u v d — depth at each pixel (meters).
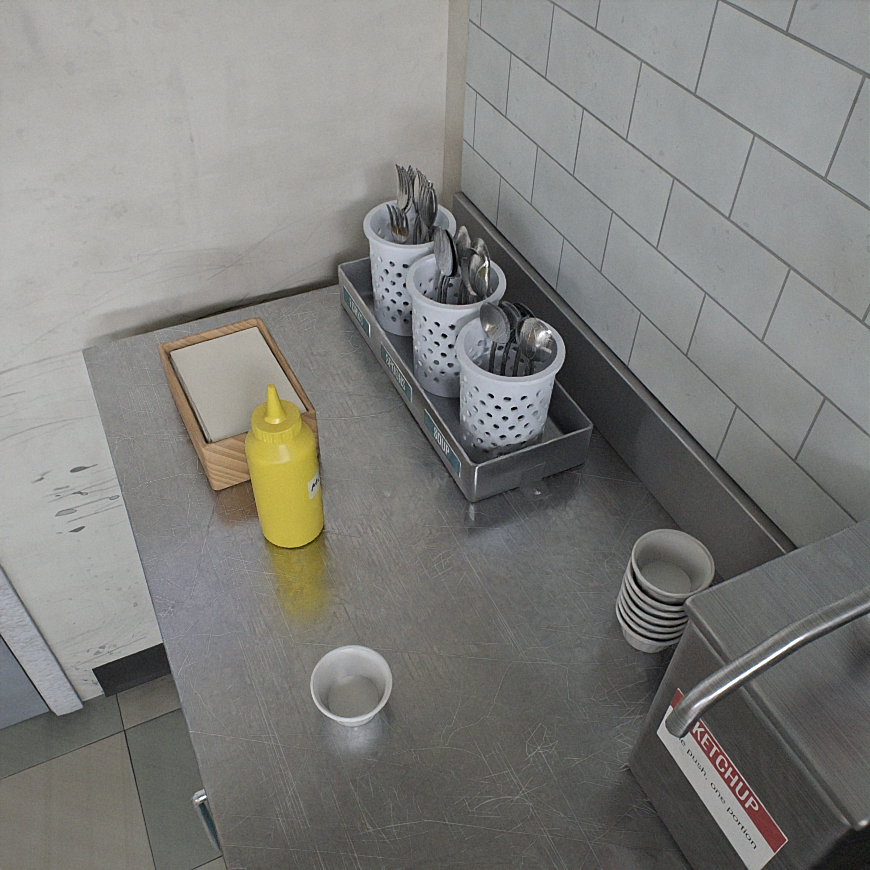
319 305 1.142
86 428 1.245
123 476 0.923
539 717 0.739
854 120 0.565
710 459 0.821
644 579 0.707
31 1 0.859
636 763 0.684
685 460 0.842
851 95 0.562
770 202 0.655
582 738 0.726
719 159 0.691
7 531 1.311
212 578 0.833
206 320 1.115
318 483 0.826
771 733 0.497
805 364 0.672
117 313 1.140
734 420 0.773
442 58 1.098
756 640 0.514
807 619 0.424
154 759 1.611
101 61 0.925
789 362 0.687
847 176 0.584
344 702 0.740
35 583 1.413
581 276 0.941
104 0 0.887
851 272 0.605
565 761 0.712
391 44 1.055
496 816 0.679
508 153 1.010
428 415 0.938
